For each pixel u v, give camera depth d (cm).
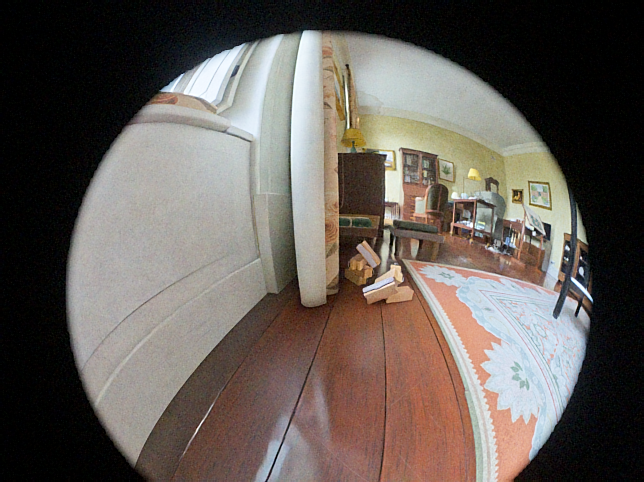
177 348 17.3
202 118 9.3
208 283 25.5
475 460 5.6
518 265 102.5
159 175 9.5
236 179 26.6
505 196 233.4
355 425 15.4
